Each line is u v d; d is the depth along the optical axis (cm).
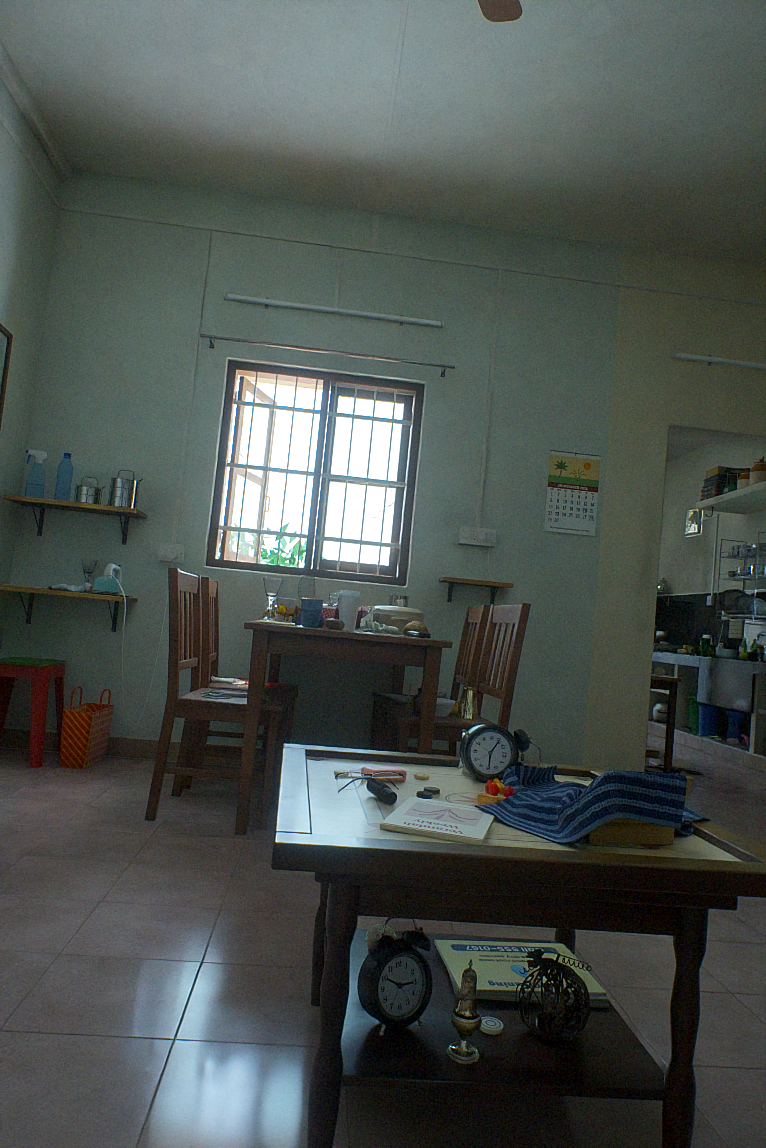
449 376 402.9
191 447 388.6
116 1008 144.2
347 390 407.5
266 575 388.2
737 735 616.4
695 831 124.0
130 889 204.5
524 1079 107.2
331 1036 102.6
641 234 401.8
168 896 202.2
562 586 401.5
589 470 405.6
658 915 108.4
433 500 398.1
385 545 400.6
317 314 398.5
